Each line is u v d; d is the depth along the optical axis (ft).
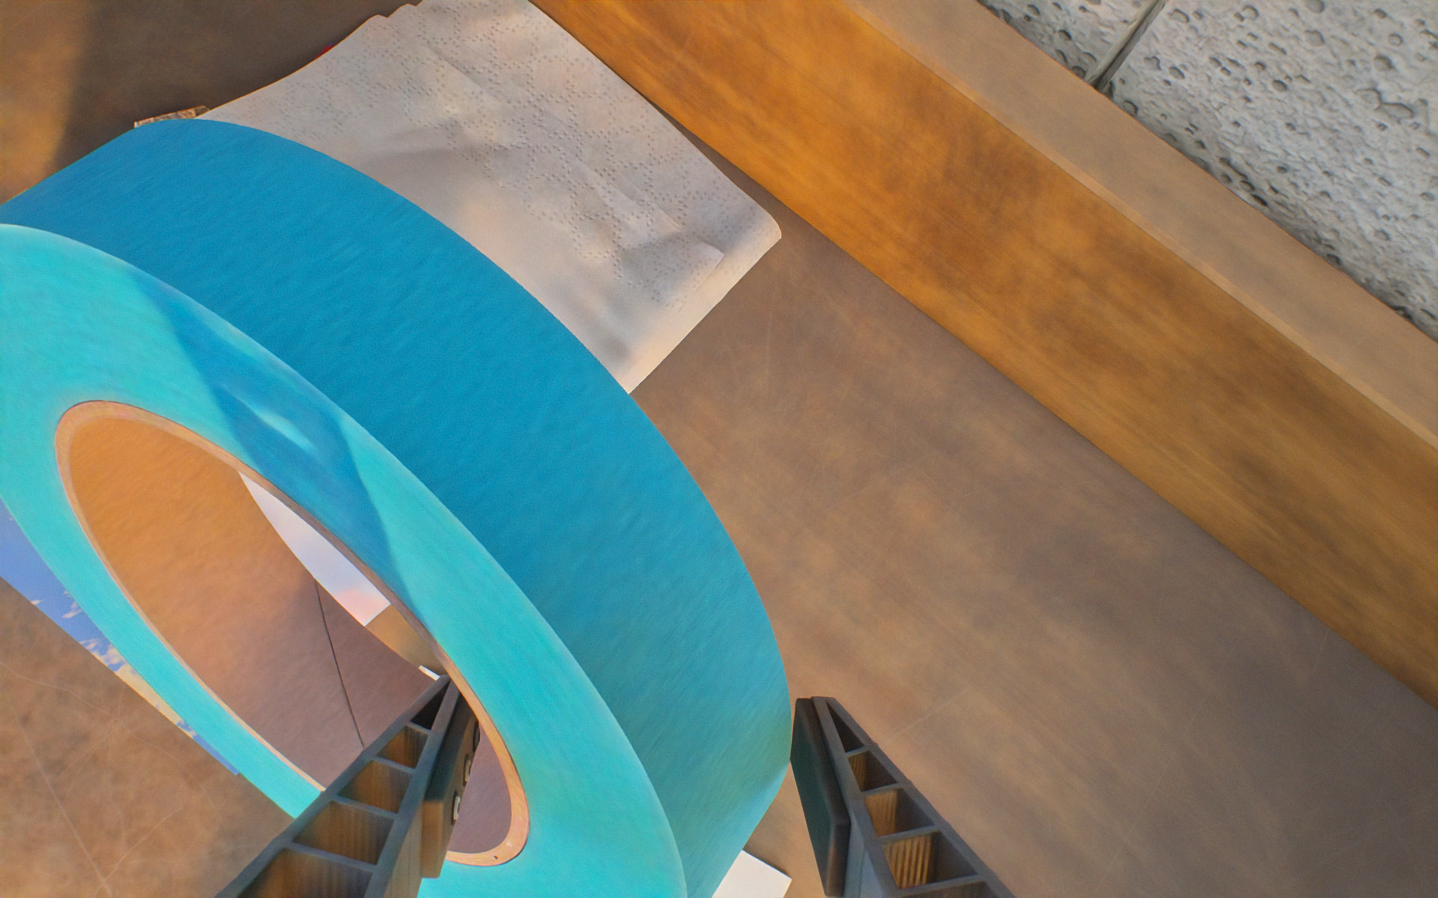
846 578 1.166
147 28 1.249
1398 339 0.924
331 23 1.272
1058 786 1.132
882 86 1.007
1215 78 0.956
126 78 1.231
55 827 1.034
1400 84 0.855
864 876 0.406
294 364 0.392
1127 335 1.049
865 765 0.484
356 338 0.403
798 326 1.233
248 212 0.428
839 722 0.515
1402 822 1.157
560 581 0.406
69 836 1.034
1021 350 1.178
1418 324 1.013
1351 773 1.165
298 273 0.413
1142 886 1.115
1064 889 1.107
